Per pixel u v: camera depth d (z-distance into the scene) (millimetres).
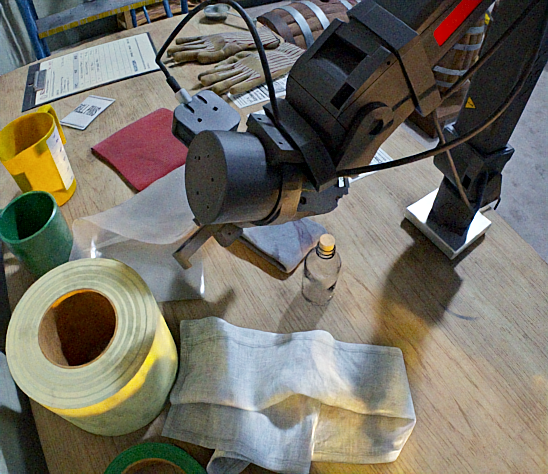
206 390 375
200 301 468
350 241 522
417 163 618
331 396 375
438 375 411
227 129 329
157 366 342
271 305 465
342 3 1439
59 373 304
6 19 1640
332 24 247
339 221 542
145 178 583
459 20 226
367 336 441
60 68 823
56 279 360
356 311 460
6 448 336
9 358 309
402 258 506
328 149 274
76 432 369
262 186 254
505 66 317
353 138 247
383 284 482
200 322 436
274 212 271
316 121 256
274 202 267
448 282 484
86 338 409
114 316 389
